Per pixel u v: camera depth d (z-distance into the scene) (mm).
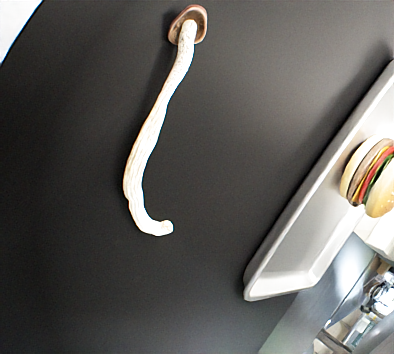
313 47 202
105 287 157
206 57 136
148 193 155
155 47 109
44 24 60
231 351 424
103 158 118
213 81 150
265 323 490
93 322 158
